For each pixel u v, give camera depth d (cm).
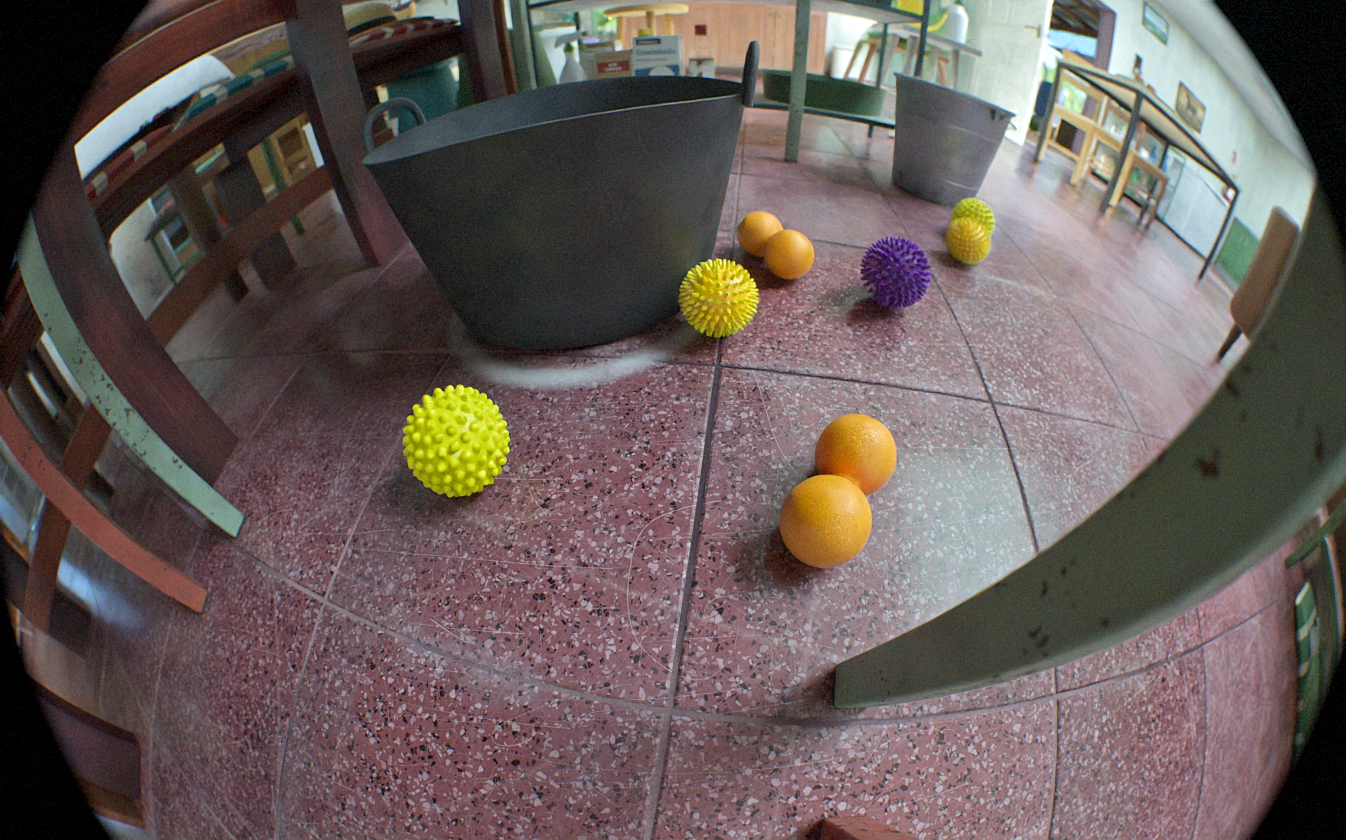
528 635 25.8
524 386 39.6
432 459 26.5
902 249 40.6
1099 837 10.6
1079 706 18.8
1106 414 36.4
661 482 32.9
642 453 34.6
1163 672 17.4
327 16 23.5
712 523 30.8
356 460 34.8
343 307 53.3
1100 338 46.3
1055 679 20.9
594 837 17.8
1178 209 164.9
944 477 32.3
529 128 21.5
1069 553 7.1
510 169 24.1
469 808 18.2
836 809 18.4
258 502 31.5
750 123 111.3
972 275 53.5
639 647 25.5
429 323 47.5
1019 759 17.8
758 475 33.1
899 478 32.5
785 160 82.8
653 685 24.0
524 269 32.5
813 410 37.0
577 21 87.5
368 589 27.1
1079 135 215.4
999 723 19.9
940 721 21.0
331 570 27.8
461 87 87.0
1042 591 7.9
